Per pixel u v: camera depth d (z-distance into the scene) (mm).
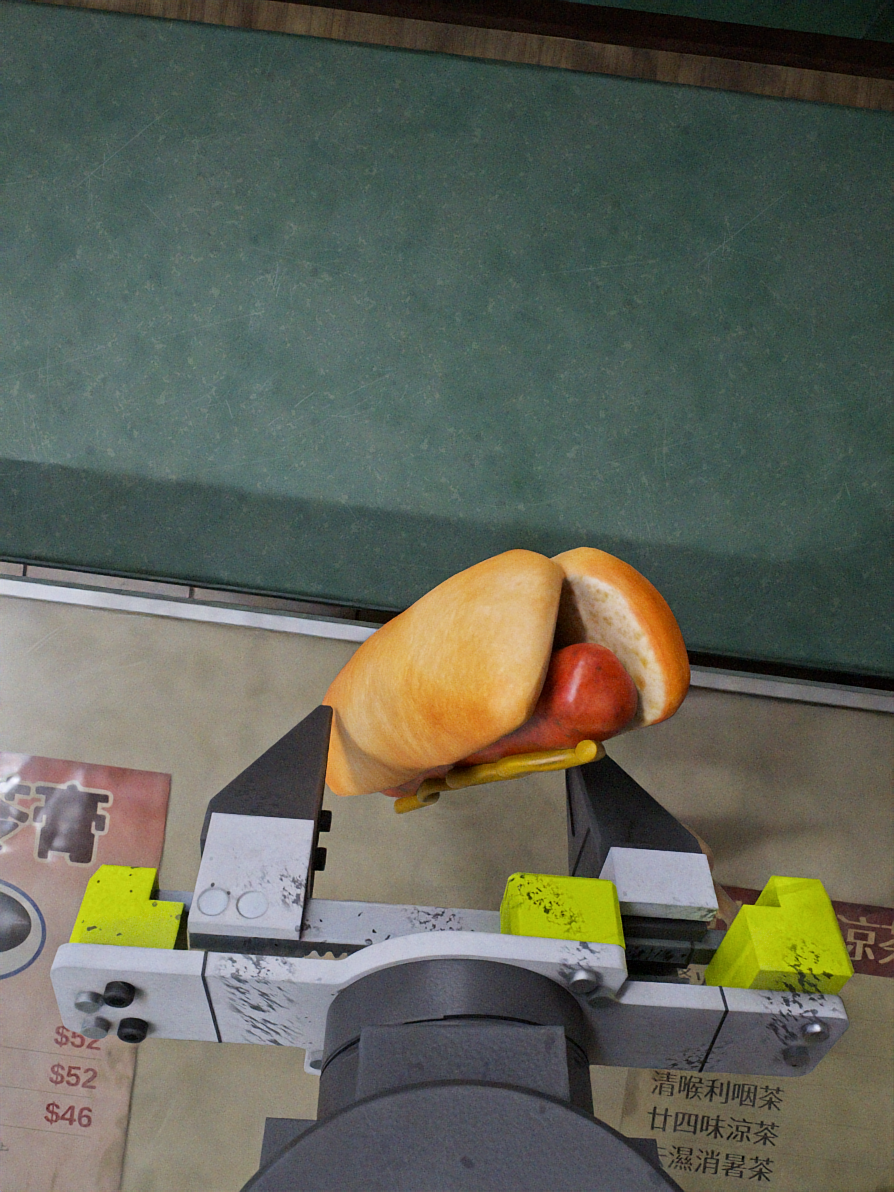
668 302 701
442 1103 105
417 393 704
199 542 708
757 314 700
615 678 204
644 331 701
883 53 726
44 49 701
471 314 702
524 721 198
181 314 704
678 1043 210
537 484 705
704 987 203
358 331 703
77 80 701
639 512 704
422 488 705
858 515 703
